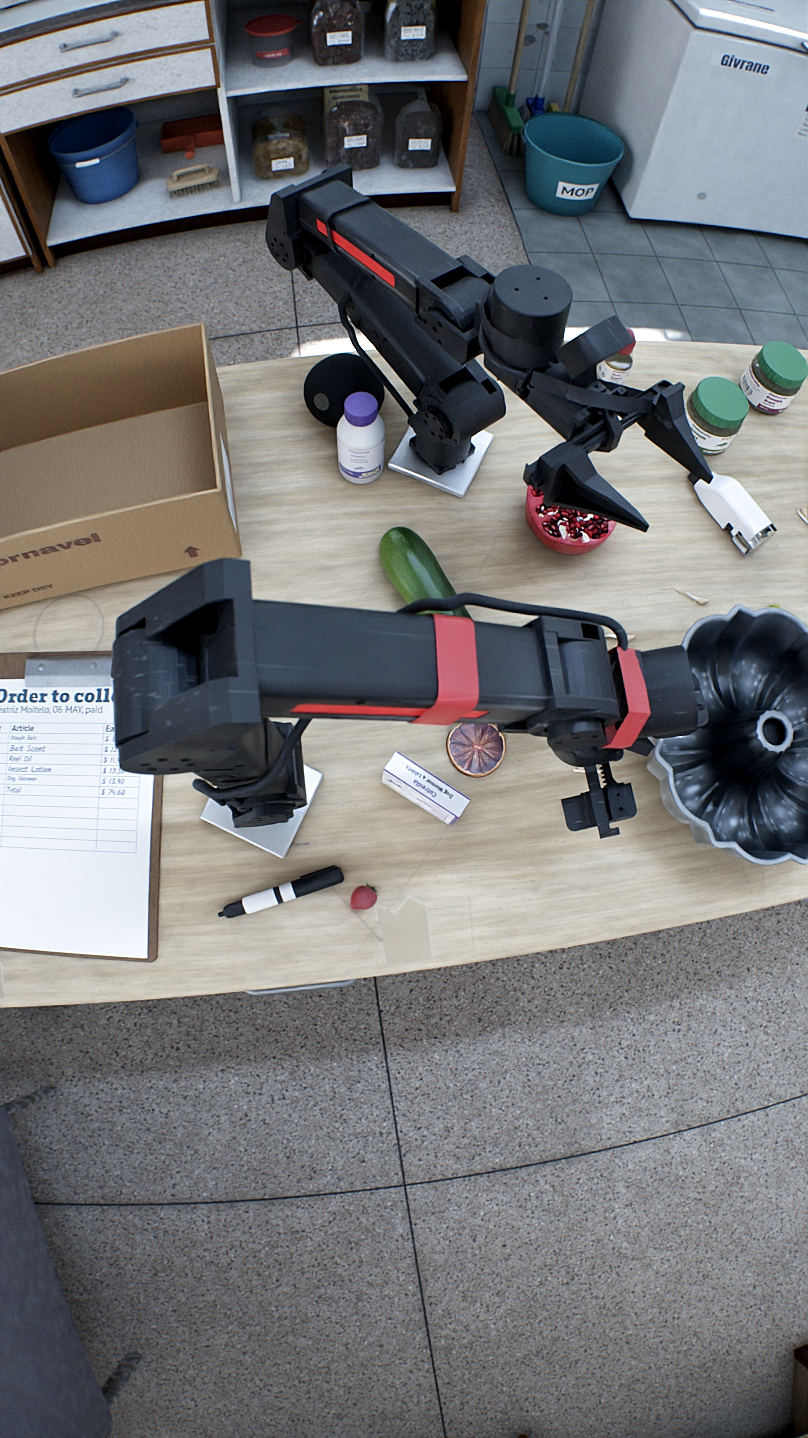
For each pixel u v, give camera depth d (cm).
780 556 92.2
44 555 78.3
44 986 79.1
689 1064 161.7
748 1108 159.8
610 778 69.2
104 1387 125.6
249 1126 156.4
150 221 192.5
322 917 81.8
